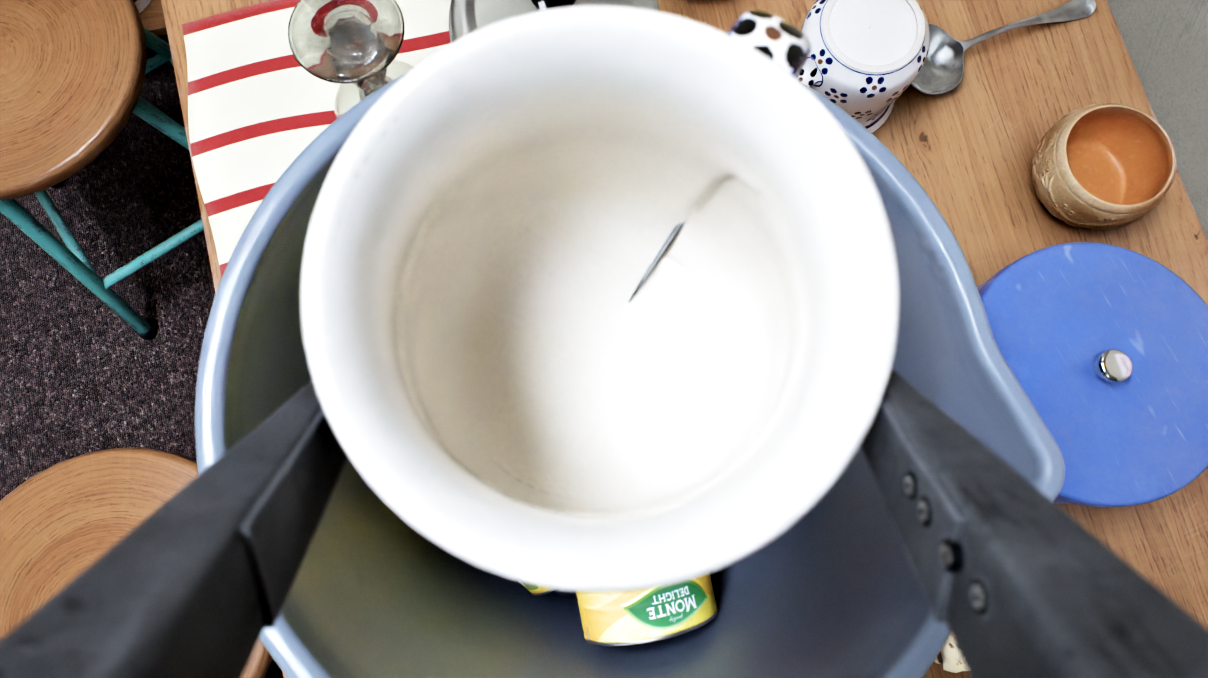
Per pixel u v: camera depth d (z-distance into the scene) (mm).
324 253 125
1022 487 104
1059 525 97
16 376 1351
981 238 628
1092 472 522
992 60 657
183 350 1362
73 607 87
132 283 1383
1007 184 637
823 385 130
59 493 857
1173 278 548
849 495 421
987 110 648
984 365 334
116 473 862
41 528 851
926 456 113
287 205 332
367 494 446
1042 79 654
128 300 1378
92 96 943
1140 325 540
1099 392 531
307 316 123
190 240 1399
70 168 934
